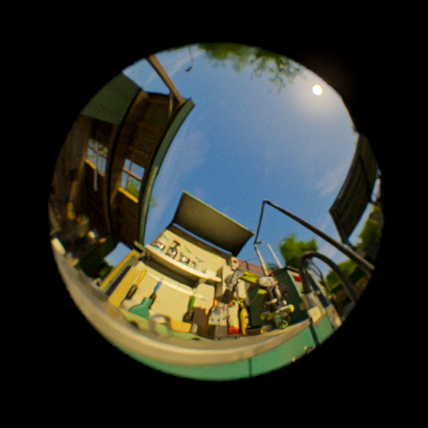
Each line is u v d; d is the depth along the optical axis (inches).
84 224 52.36
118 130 32.70
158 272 21.81
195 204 42.80
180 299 18.56
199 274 23.99
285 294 10.18
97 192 72.65
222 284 26.12
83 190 59.41
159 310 12.99
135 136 51.59
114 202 68.59
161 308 13.71
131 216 80.89
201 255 38.11
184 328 9.45
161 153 56.83
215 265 37.28
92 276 36.51
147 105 37.75
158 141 48.98
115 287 5.84
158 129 47.88
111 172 47.72
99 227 82.60
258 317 16.87
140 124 43.42
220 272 32.17
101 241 59.63
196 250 38.99
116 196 68.60
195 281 25.30
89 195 73.83
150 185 67.64
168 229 39.28
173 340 2.91
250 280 15.61
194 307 18.27
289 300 13.99
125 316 2.92
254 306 21.28
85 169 51.70
